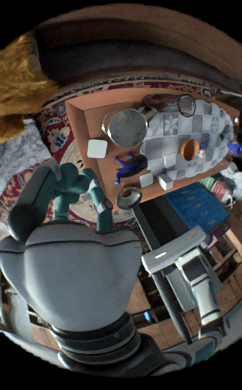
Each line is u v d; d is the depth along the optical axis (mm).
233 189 1091
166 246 461
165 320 828
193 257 448
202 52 156
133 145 310
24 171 765
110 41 196
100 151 421
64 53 185
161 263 415
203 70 335
